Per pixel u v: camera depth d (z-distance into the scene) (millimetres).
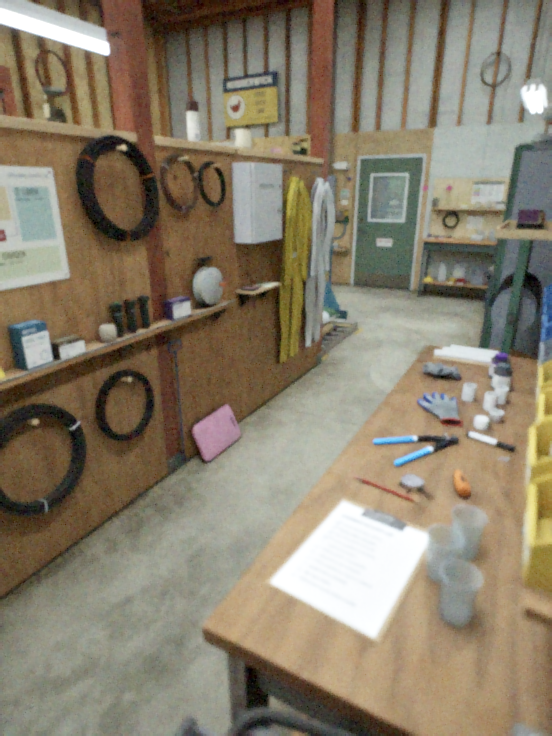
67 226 1924
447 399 1630
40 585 2037
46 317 1912
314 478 2789
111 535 2331
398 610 833
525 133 6536
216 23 8185
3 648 1757
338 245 8310
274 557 953
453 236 7376
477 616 821
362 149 7623
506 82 6526
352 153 7717
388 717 664
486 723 657
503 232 2080
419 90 7054
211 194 2703
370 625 799
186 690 1610
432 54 6831
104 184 2047
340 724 783
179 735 728
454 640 778
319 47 3636
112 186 2086
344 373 4380
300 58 7712
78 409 2135
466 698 689
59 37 2464
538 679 716
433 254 7621
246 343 3335
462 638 781
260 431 3331
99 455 2296
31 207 1772
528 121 6549
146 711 1545
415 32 6844
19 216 1738
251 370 3465
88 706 1560
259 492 2661
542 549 518
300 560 939
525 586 544
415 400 1661
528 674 723
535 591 532
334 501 1124
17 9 2177
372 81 7316
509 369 1710
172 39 8668
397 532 1016
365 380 4219
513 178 3058
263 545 2265
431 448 1326
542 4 6089
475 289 7489
